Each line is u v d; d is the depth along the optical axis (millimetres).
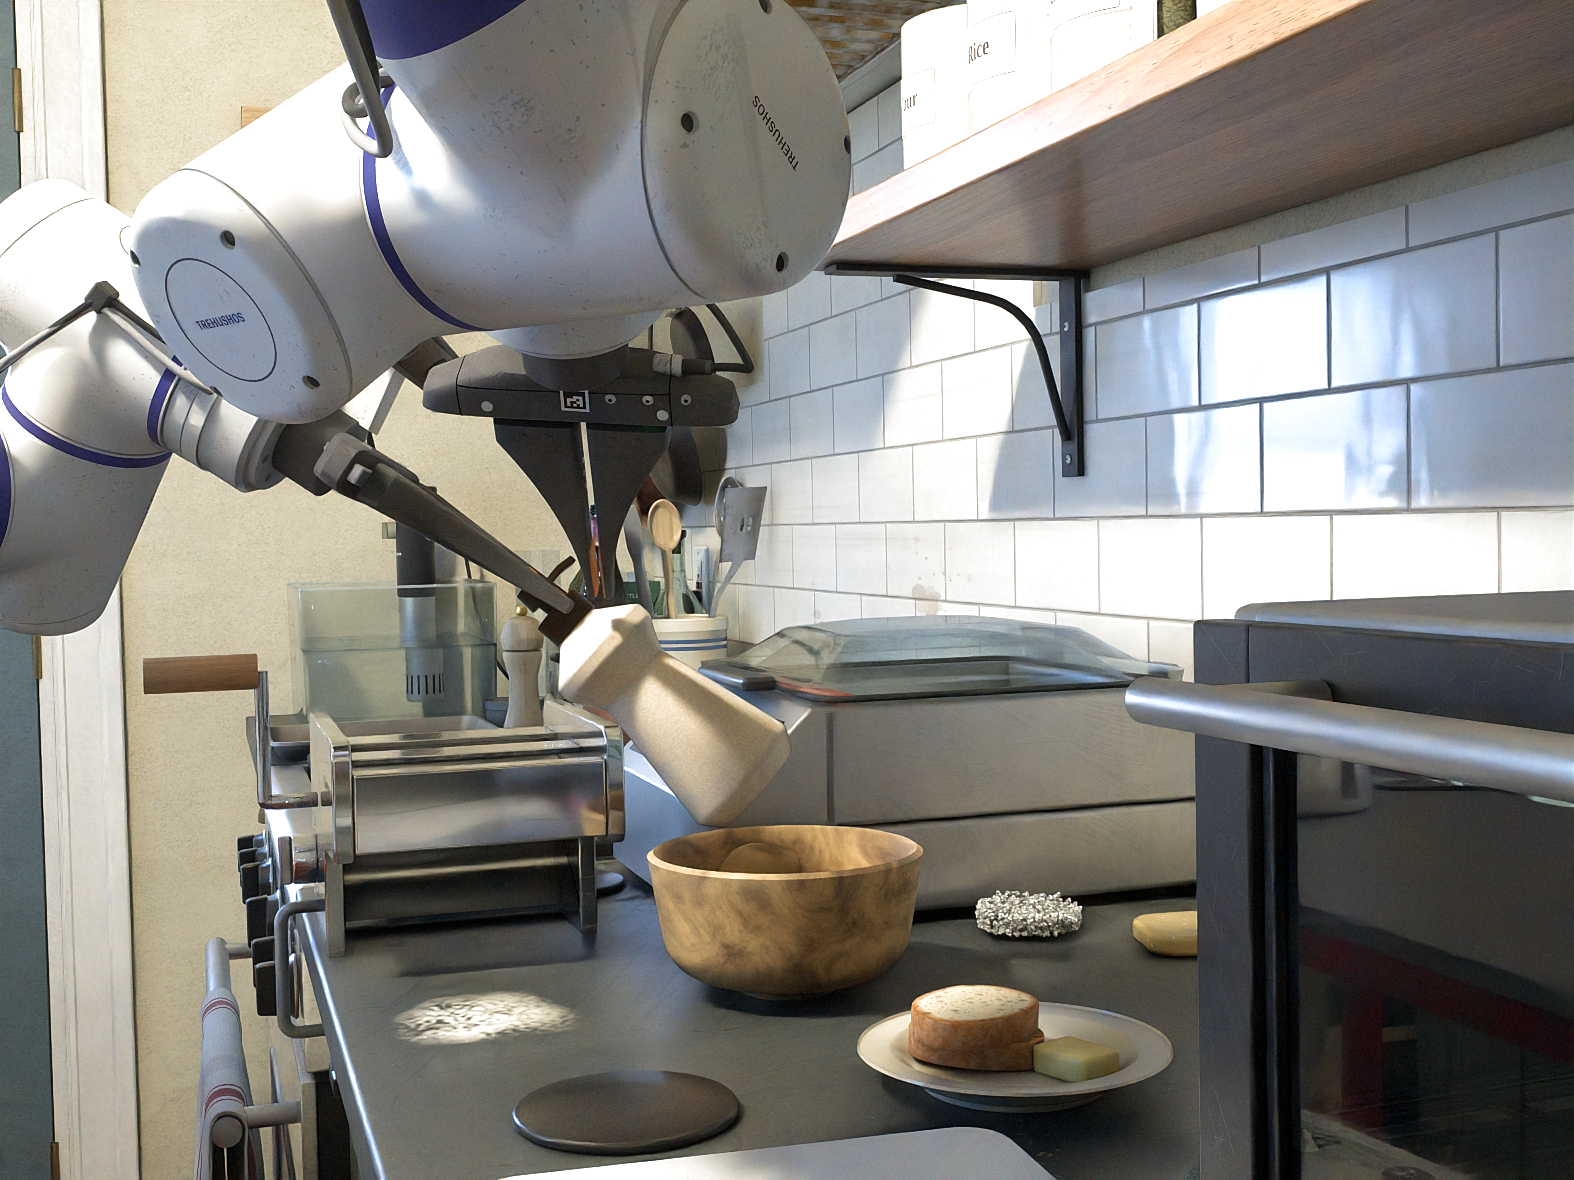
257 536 2639
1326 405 1142
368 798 1035
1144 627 1370
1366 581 1109
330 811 1046
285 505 2651
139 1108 2606
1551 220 949
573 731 1171
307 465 979
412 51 514
